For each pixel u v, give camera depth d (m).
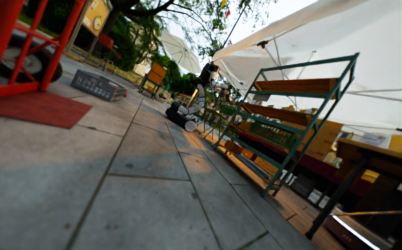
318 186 2.059
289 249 0.484
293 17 1.215
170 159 0.647
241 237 0.404
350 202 1.749
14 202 0.202
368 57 1.459
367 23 1.210
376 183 0.911
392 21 1.083
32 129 0.354
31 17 4.472
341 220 0.897
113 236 0.230
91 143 0.433
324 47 1.916
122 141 0.557
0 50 0.305
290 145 0.950
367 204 0.898
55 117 0.450
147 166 0.485
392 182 0.848
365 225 0.857
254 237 0.439
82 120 0.538
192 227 0.339
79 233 0.210
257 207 0.677
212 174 0.766
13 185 0.221
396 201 0.831
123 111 0.974
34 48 0.505
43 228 0.193
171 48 4.179
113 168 0.382
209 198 0.511
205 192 0.536
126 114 0.945
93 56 4.927
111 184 0.328
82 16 2.156
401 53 1.204
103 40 3.085
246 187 0.882
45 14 4.230
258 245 0.412
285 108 1.076
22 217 0.192
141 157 0.520
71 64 1.657
